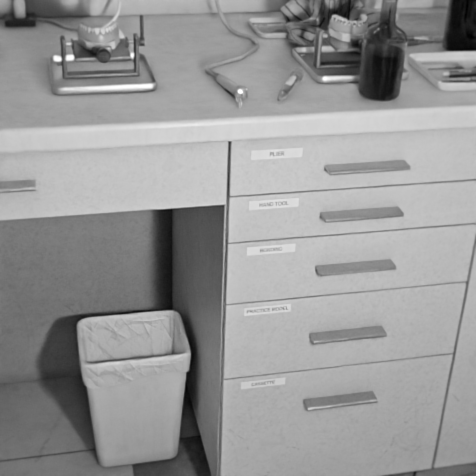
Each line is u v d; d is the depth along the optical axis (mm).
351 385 1657
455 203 1506
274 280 1501
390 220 1494
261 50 1626
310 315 1555
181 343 1863
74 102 1357
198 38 1681
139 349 1957
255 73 1508
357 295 1556
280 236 1461
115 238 2048
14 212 1335
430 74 1482
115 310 2144
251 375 1591
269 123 1333
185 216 1855
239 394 1607
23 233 1990
